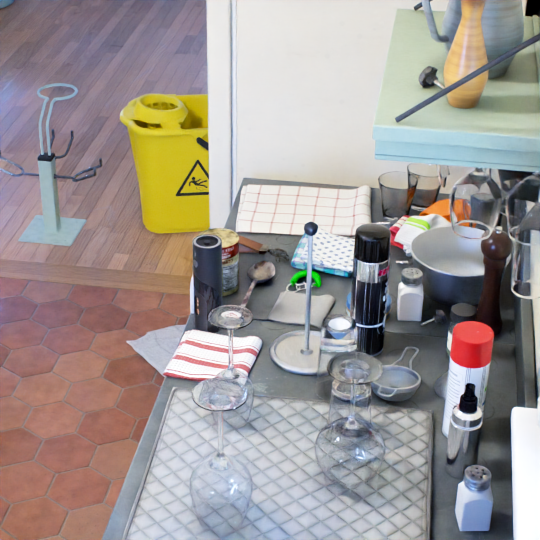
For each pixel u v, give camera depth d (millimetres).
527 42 1502
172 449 1972
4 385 3670
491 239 2181
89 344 3863
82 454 3394
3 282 4182
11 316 3998
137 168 4411
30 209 4643
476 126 1582
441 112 1620
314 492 1886
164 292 4136
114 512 1852
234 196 2956
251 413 2057
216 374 2141
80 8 6664
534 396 1964
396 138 1587
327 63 2729
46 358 3794
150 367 3757
